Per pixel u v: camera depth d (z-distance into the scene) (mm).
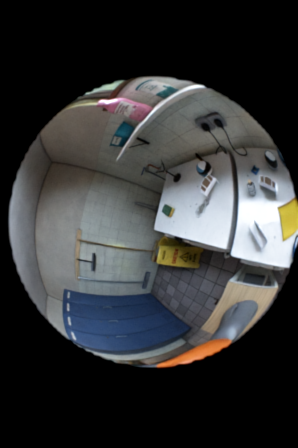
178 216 681
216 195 469
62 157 785
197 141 491
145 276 1828
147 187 1702
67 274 1127
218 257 1103
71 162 975
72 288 1149
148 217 1810
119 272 1616
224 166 430
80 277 1202
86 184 1241
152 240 1893
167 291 1640
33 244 711
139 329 825
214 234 446
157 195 1860
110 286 1536
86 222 1303
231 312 223
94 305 1032
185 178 688
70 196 1133
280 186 128
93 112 262
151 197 1803
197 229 538
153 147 681
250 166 286
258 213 265
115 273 1580
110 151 789
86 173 1211
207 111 214
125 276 1677
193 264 1269
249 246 282
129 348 398
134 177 1381
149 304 1490
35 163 358
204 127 300
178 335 747
